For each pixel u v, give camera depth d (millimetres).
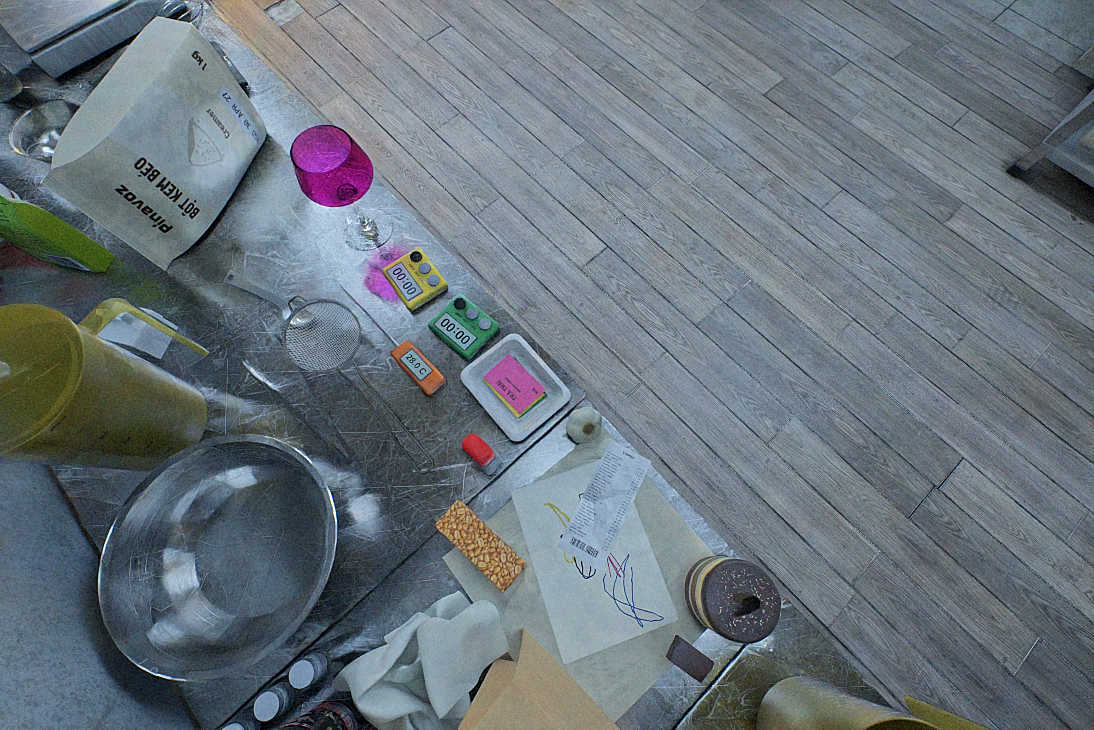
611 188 1766
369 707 503
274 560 605
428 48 1993
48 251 686
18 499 590
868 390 1515
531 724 323
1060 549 1364
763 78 1941
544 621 585
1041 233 1704
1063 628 1299
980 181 1776
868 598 1322
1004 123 1866
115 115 604
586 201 1747
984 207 1739
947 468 1437
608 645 576
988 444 1460
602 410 1493
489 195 1755
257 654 502
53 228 662
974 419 1485
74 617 540
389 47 1995
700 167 1797
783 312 1603
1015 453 1452
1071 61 1970
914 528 1381
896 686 1255
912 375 1532
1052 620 1305
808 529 1380
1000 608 1314
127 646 504
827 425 1478
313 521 620
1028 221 1720
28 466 639
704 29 2030
